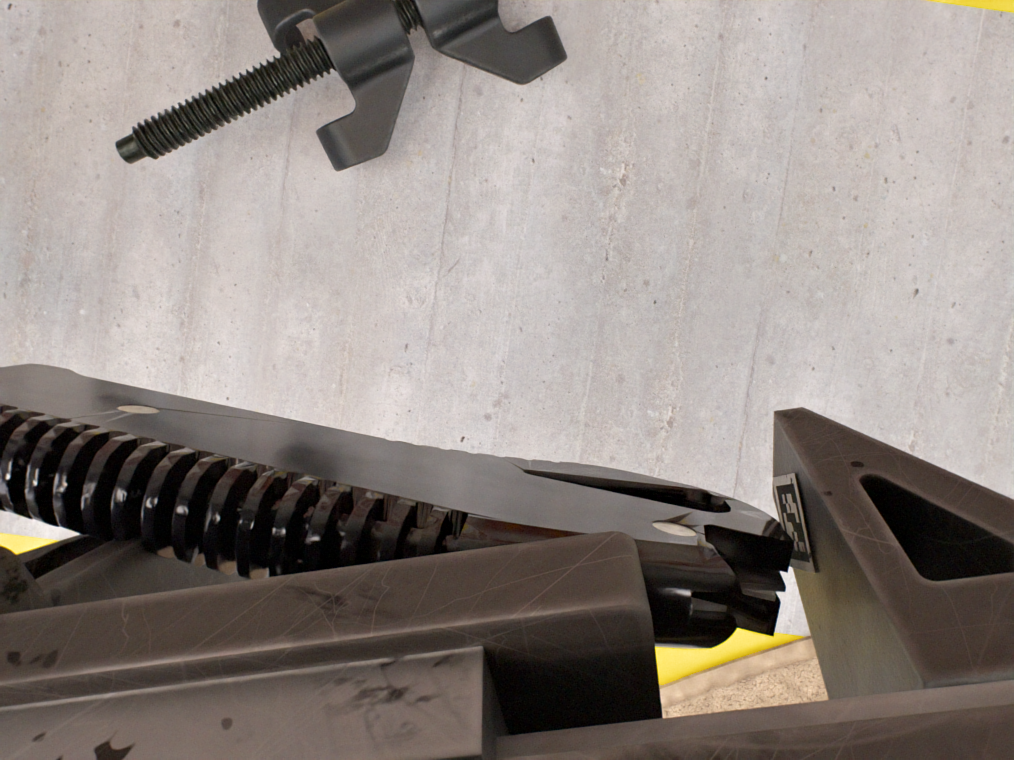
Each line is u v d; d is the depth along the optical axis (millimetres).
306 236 421
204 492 92
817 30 414
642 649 56
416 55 415
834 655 98
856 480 94
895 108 416
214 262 422
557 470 118
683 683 430
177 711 55
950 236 420
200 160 419
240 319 424
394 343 424
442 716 51
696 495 121
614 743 53
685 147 417
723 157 418
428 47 415
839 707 53
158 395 123
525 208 420
